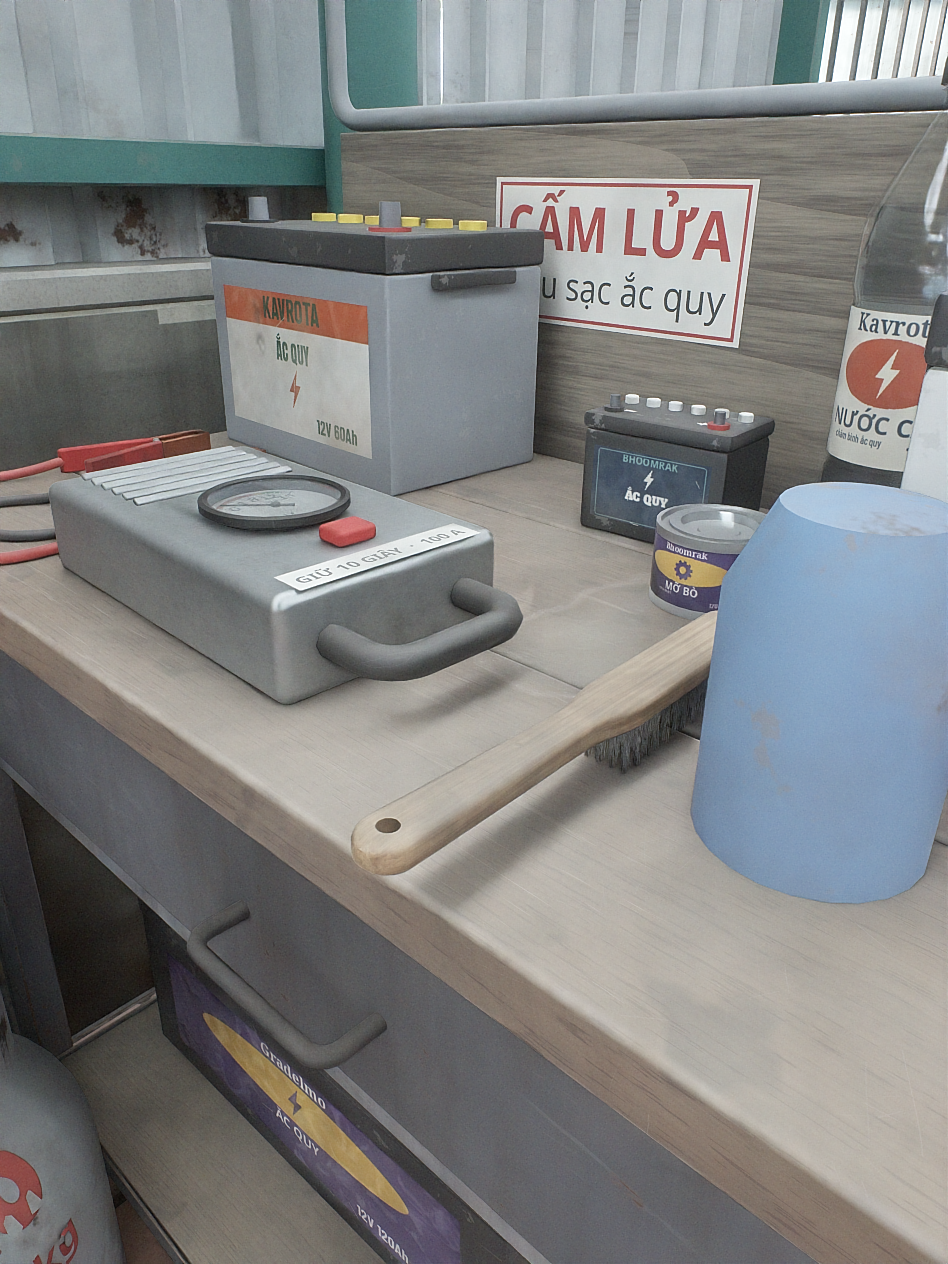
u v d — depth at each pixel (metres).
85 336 0.991
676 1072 0.278
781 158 0.681
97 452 0.838
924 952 0.322
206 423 1.126
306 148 1.114
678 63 1.685
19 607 0.570
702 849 0.370
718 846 0.364
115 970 1.276
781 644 0.316
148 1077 1.019
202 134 1.095
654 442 0.656
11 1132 0.742
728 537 0.551
